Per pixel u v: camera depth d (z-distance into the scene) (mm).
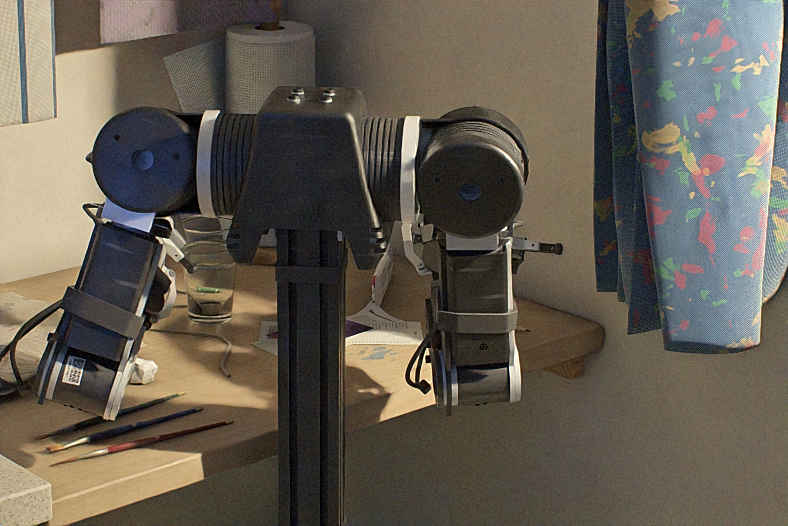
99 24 2428
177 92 2437
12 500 1742
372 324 2279
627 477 2311
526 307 2348
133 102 2491
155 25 2364
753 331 2025
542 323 2292
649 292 2062
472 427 2506
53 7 2260
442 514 2587
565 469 2390
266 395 2061
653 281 2061
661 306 2033
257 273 2465
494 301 1849
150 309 1939
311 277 1837
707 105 1963
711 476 2209
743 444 2163
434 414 2559
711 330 2019
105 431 1942
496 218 1793
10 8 2222
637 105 1999
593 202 2182
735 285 2003
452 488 2561
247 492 2784
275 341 2219
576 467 2374
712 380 2180
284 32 2455
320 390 1882
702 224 1994
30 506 1757
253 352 2187
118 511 2632
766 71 1950
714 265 2001
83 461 1889
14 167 2393
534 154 2323
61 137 2429
